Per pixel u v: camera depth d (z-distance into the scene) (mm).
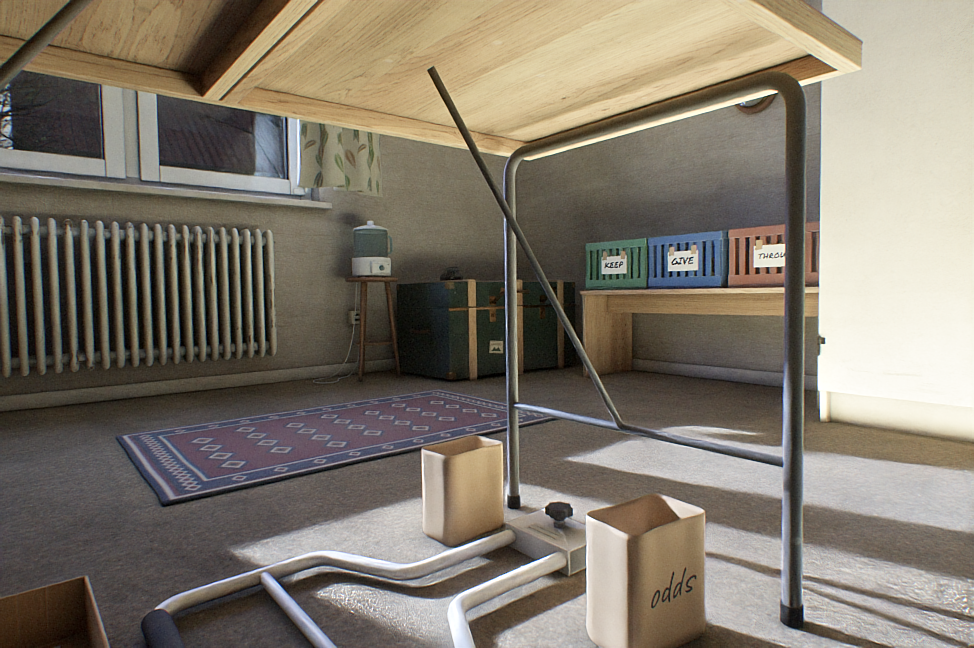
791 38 625
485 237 3602
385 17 626
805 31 615
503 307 2877
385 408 2090
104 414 2093
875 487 1205
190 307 2432
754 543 949
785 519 715
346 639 702
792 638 690
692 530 682
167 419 1990
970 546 926
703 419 1860
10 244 2177
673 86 852
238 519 1086
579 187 3286
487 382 2699
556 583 829
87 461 1491
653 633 650
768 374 2484
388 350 3195
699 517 686
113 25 634
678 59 752
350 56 726
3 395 2176
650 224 2929
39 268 2117
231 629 727
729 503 1128
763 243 2126
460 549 876
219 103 805
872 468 1331
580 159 3271
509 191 1091
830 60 687
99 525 1068
